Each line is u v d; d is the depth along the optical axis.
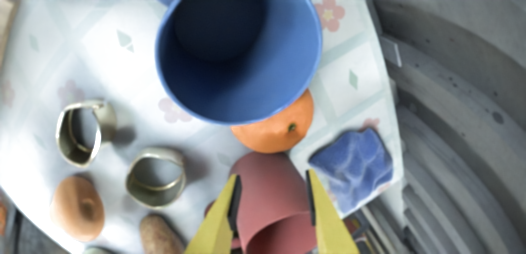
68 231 0.171
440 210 0.352
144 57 0.185
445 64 0.213
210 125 0.238
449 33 0.178
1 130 0.144
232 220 0.105
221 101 0.152
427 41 0.222
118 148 0.220
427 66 0.233
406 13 0.226
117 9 0.155
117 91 0.192
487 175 0.209
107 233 0.276
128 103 0.201
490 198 0.206
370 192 0.323
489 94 0.161
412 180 0.435
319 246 0.094
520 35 0.072
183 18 0.175
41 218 0.227
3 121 0.142
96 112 0.166
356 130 0.297
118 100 0.196
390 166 0.324
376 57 0.249
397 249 0.690
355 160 0.296
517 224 0.146
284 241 0.258
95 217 0.198
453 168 0.269
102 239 0.280
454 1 0.125
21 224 0.801
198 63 0.187
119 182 0.241
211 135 0.244
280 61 0.162
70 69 0.163
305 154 0.293
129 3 0.156
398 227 0.760
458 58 0.185
